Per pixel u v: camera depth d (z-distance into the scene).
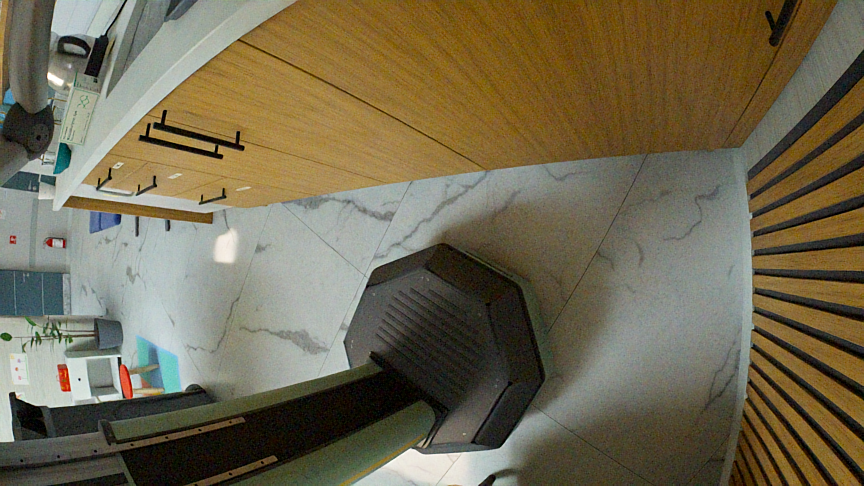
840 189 0.293
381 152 0.839
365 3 0.332
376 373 0.879
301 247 1.468
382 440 0.667
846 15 0.201
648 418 0.849
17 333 1.887
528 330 0.851
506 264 1.077
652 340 0.872
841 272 0.304
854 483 0.171
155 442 0.385
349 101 0.567
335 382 0.772
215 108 0.536
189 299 1.935
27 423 0.754
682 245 0.856
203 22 0.300
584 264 0.975
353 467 0.581
